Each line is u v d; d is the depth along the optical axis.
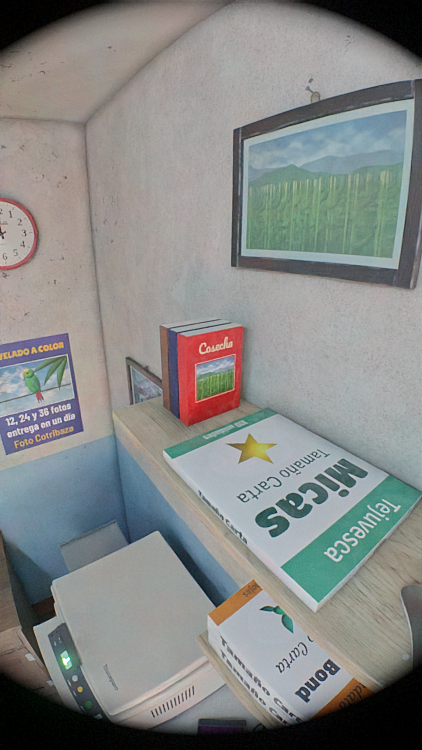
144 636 0.804
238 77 0.523
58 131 1.120
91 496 1.695
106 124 1.000
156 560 1.037
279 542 0.346
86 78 0.789
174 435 0.574
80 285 1.353
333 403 0.519
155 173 0.816
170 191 0.777
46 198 1.175
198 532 1.062
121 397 1.439
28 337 1.290
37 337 1.311
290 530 0.361
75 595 0.906
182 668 0.727
